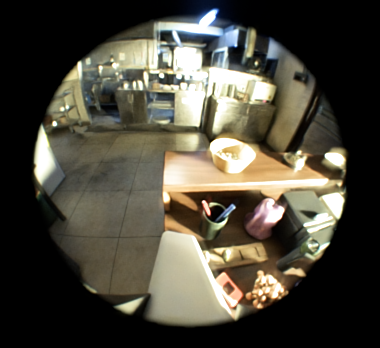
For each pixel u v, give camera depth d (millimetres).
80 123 2959
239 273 324
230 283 273
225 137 2736
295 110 2080
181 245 152
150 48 3645
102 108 4180
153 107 2838
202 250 346
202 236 395
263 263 345
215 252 344
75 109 2840
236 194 539
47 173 1395
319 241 275
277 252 369
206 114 2884
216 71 2364
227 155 473
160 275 88
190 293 74
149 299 65
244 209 485
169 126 3318
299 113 2006
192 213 456
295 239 337
